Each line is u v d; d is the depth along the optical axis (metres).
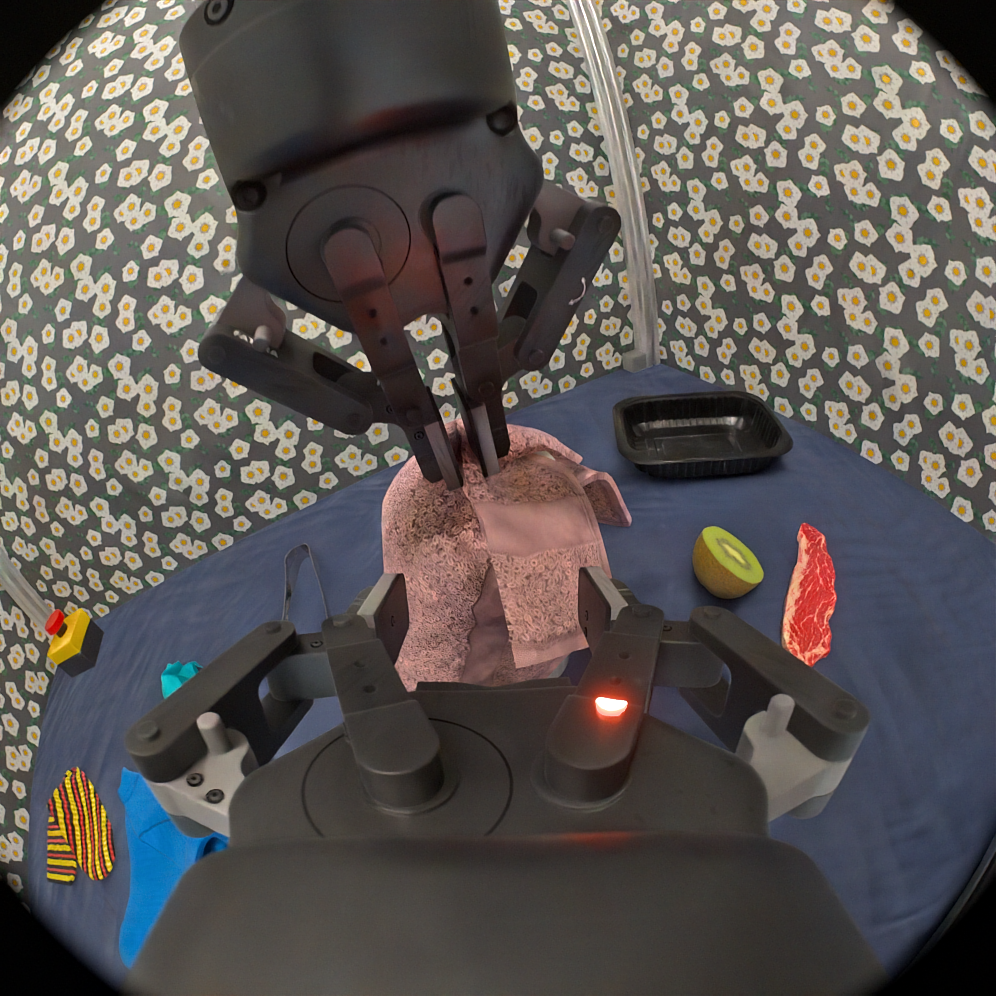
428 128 0.068
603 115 0.396
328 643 0.089
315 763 0.052
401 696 0.064
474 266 0.096
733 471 0.375
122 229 0.248
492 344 0.121
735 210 0.357
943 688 0.149
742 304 0.427
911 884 0.065
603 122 0.405
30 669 0.278
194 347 0.358
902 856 0.085
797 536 0.299
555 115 0.386
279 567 0.425
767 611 0.260
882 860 0.091
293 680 0.092
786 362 0.407
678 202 0.423
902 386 0.271
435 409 0.141
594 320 0.570
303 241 0.081
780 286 0.362
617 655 0.074
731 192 0.346
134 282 0.286
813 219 0.277
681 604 0.288
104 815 0.174
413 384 0.122
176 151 0.235
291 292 0.089
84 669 0.326
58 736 0.241
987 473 0.197
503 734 0.062
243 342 0.093
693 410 0.463
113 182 0.212
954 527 0.237
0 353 0.208
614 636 0.082
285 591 0.364
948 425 0.231
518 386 0.570
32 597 0.327
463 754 0.057
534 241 0.111
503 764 0.055
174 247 0.293
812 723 0.051
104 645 0.365
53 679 0.318
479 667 0.205
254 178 0.058
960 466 0.228
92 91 0.122
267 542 0.469
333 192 0.075
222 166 0.056
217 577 0.434
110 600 0.416
